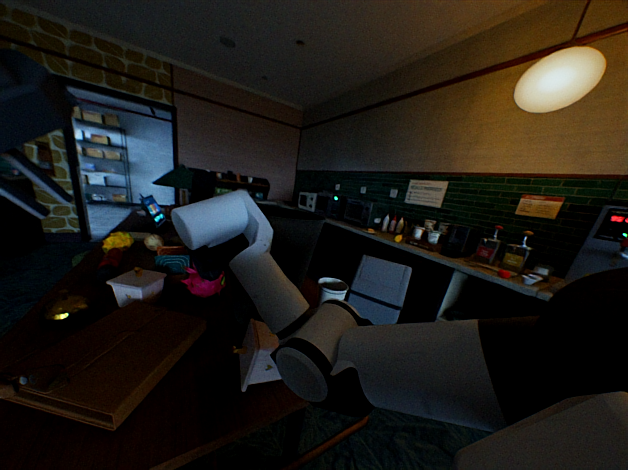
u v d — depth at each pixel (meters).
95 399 0.302
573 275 1.177
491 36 1.720
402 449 1.131
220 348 0.466
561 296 0.155
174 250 0.739
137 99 3.024
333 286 0.653
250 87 3.606
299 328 0.296
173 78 3.147
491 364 0.161
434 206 2.129
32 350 0.399
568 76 1.067
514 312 1.643
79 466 0.259
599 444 0.065
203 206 0.310
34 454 0.264
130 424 0.308
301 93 3.554
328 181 3.600
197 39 2.503
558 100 1.144
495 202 1.725
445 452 1.146
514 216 1.630
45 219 2.974
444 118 2.037
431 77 2.127
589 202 1.332
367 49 2.256
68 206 3.044
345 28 2.011
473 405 0.165
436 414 0.189
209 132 3.582
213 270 0.485
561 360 0.123
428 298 1.647
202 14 2.095
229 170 3.923
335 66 2.646
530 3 1.506
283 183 4.519
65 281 0.628
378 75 2.645
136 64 2.919
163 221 1.349
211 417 0.332
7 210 2.377
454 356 0.179
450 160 2.005
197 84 3.304
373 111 2.756
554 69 1.087
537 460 0.071
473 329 0.185
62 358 0.349
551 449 0.071
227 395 0.368
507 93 1.649
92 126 5.464
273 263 0.327
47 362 0.339
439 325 0.213
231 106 3.597
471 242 1.635
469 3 1.595
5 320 1.592
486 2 1.569
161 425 0.312
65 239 3.129
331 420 1.224
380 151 2.683
